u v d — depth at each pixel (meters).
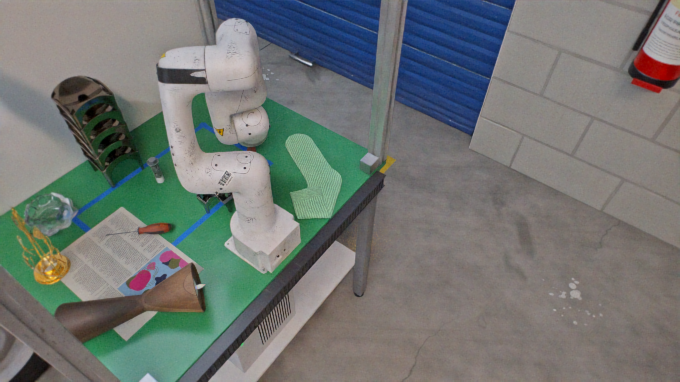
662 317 1.805
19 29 0.976
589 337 1.748
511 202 2.172
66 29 1.055
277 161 1.267
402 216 2.109
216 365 0.932
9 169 1.098
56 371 1.639
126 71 1.233
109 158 1.174
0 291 0.491
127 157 1.172
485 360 1.686
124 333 0.944
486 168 2.313
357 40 2.571
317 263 1.674
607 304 1.838
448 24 2.173
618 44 1.665
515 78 1.995
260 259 1.014
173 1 1.250
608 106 1.823
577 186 2.136
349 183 1.218
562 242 2.029
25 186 1.151
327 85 2.734
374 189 1.228
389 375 1.646
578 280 1.907
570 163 2.086
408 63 2.447
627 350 1.718
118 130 1.111
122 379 0.885
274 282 1.029
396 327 1.763
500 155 2.301
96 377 0.693
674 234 1.985
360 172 1.245
